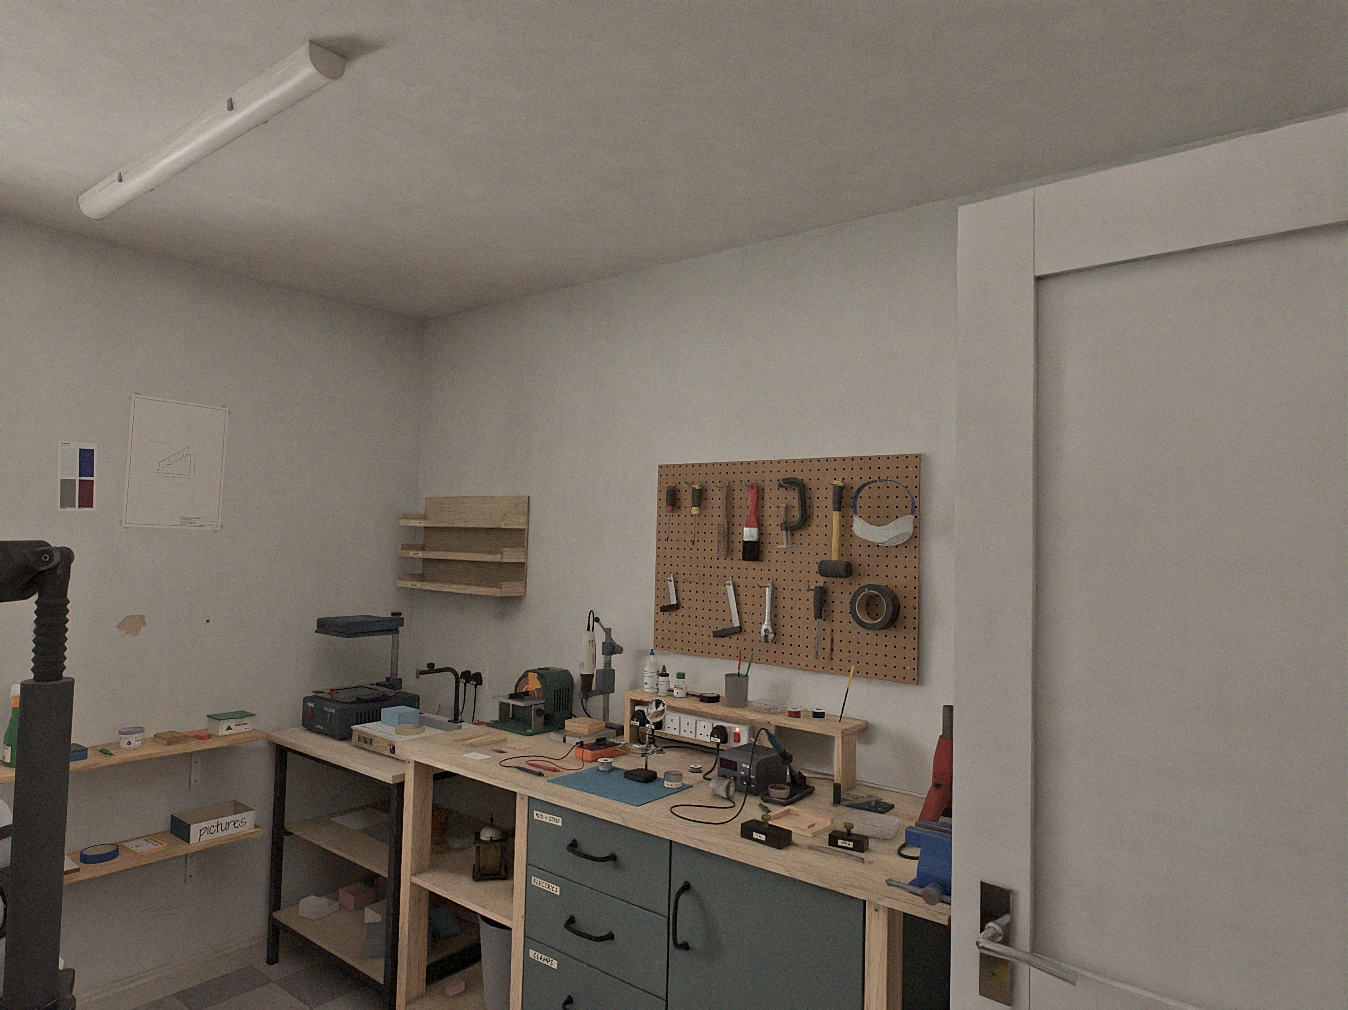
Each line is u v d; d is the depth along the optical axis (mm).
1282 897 920
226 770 2894
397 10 1427
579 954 2031
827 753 2278
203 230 2518
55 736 984
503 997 2391
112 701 2628
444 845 2761
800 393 2389
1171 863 991
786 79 1613
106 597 2619
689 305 2656
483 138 1886
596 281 2917
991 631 1132
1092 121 1741
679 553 2600
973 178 2028
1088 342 1083
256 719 2976
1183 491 1004
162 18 1464
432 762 2378
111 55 1584
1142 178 1038
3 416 2421
